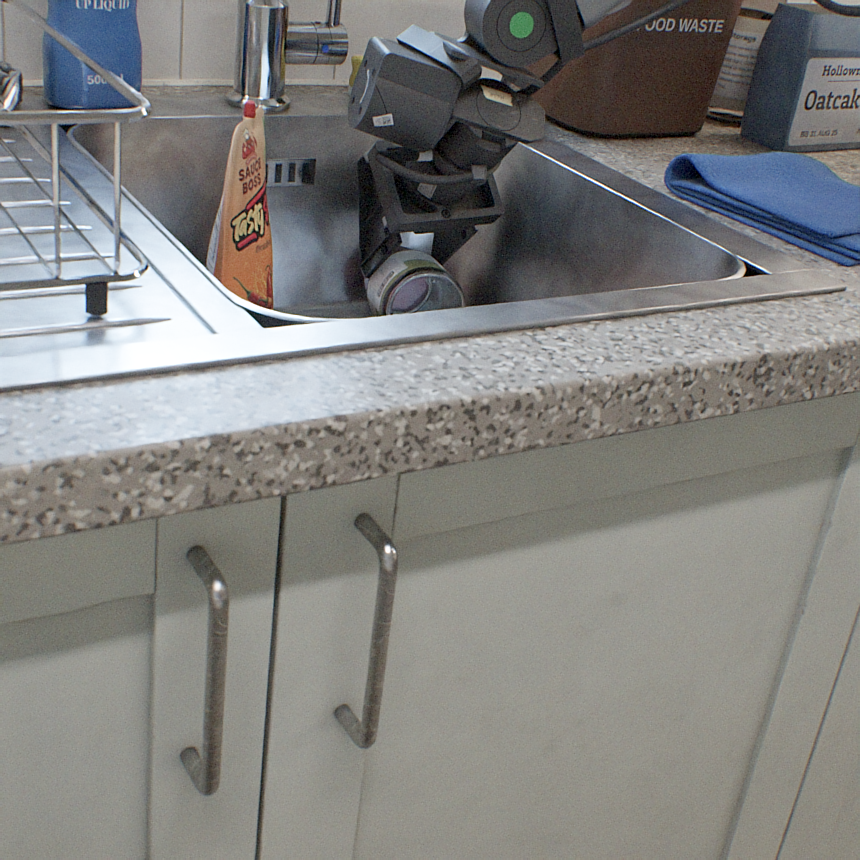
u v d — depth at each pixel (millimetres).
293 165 1044
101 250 727
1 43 1007
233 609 645
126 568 600
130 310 656
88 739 645
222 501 561
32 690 613
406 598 716
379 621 653
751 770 999
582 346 683
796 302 789
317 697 706
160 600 619
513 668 794
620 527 785
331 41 1046
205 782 643
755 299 779
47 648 606
